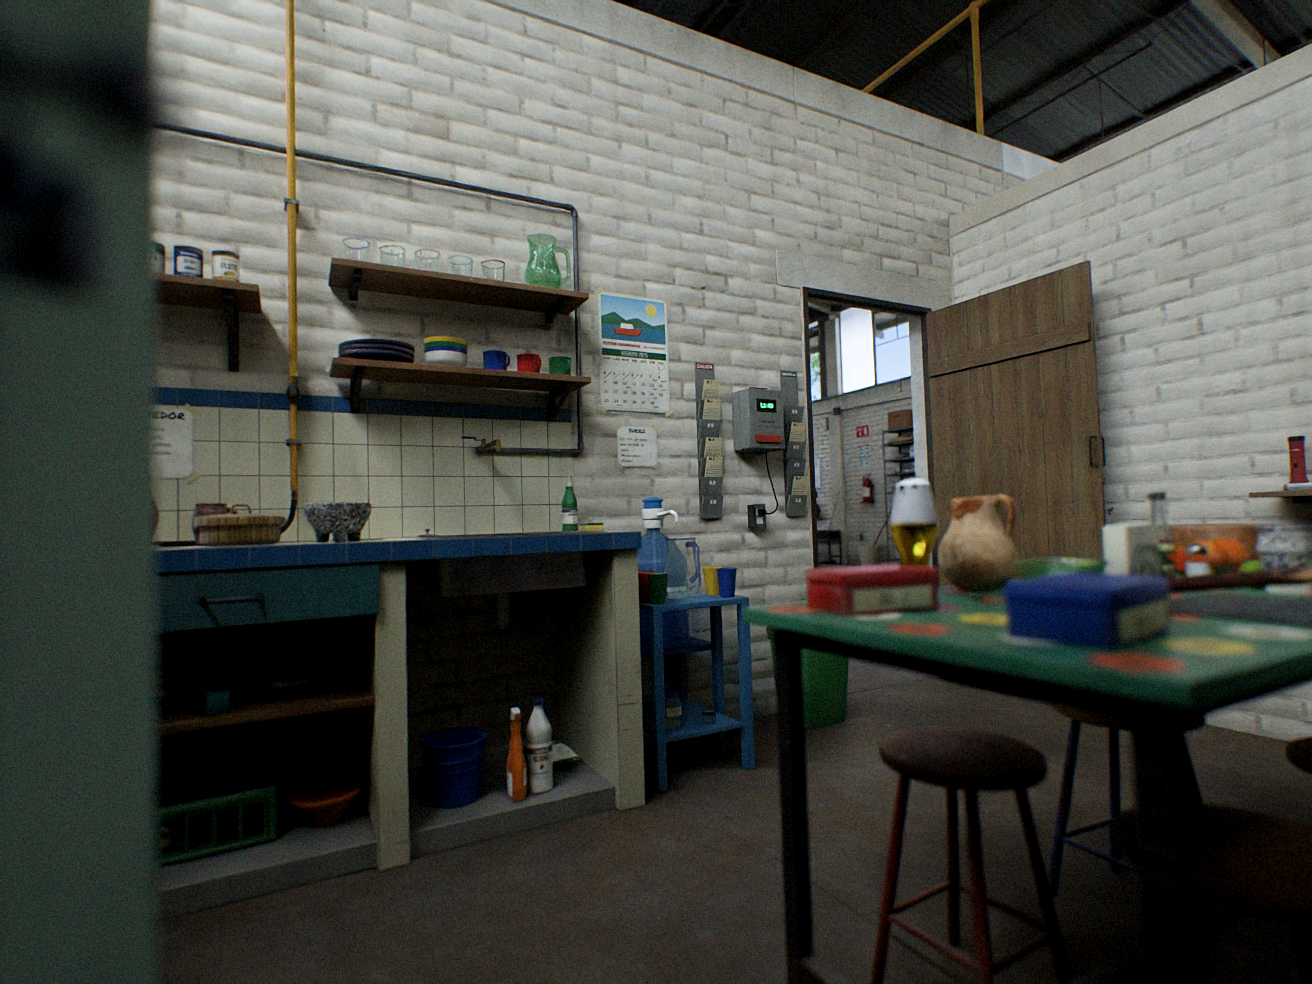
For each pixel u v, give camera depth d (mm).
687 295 3053
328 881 1775
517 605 2622
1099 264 3184
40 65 135
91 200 214
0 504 219
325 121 2392
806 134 3434
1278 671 703
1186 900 669
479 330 2603
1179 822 670
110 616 351
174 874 1695
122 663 374
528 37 2765
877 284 3613
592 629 2336
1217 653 736
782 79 3372
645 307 2943
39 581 253
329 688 1992
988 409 3437
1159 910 676
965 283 3812
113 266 363
